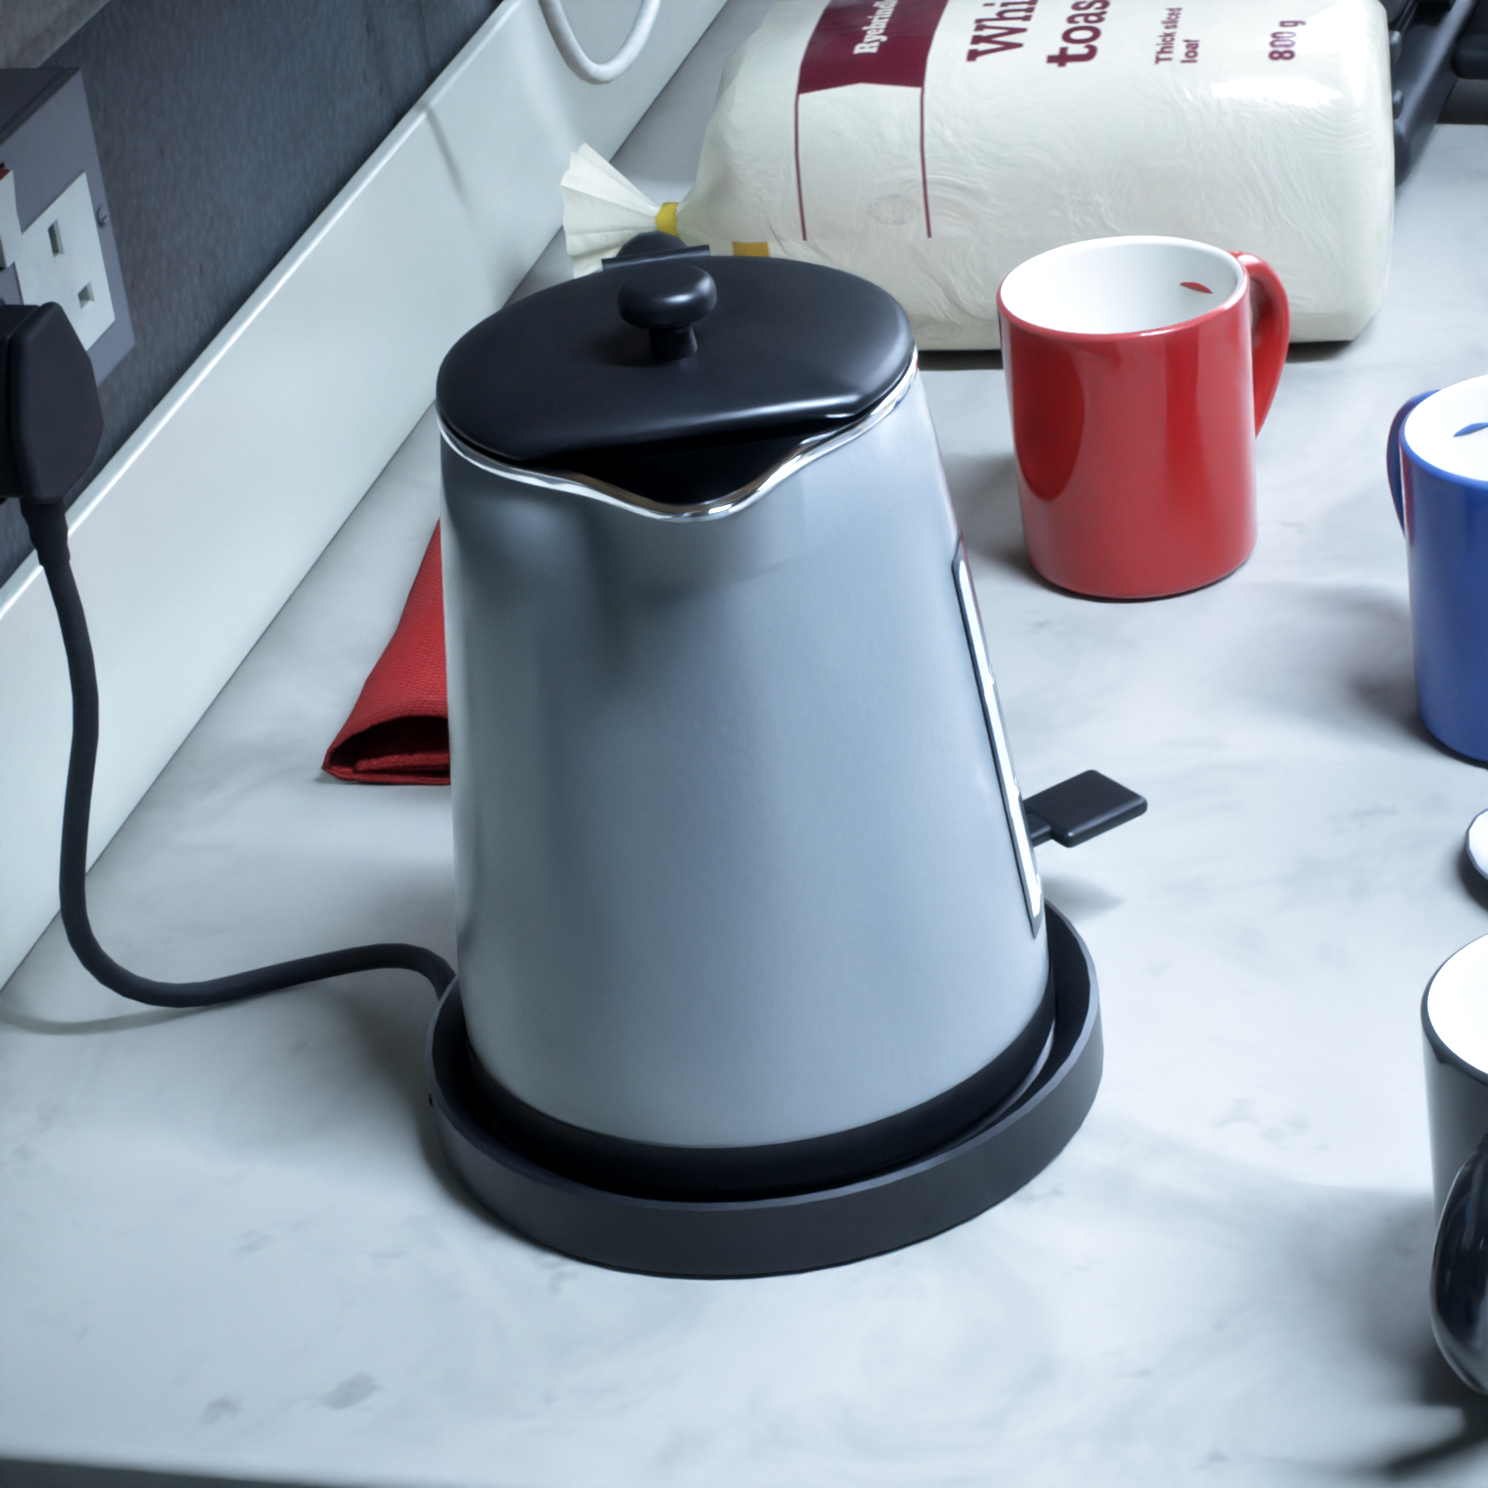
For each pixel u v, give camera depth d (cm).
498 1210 111.7
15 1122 118.8
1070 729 131.3
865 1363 105.2
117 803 132.0
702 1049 107.0
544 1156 111.1
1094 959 119.9
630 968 106.6
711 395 102.7
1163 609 137.4
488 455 103.1
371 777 133.0
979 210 150.2
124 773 132.4
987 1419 102.8
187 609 136.6
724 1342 106.6
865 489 103.1
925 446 105.5
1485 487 121.6
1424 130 163.8
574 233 158.1
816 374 102.9
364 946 122.7
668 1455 103.0
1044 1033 112.9
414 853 129.2
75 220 121.0
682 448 103.0
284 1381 107.2
